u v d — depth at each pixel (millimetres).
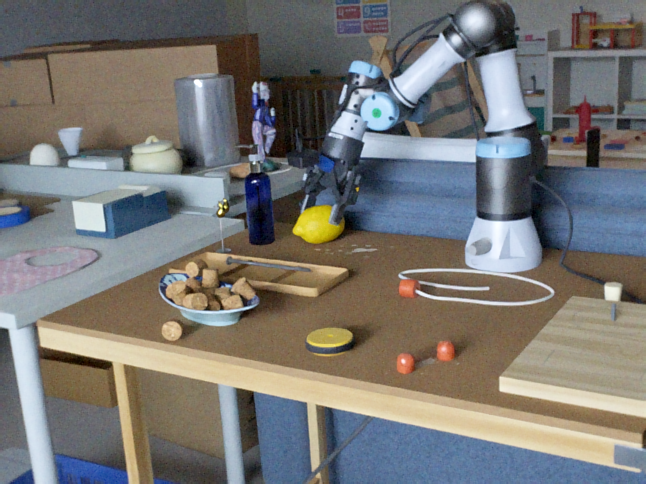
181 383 2422
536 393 1014
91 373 2749
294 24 6637
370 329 1248
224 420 1998
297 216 4975
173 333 1249
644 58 5449
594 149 3463
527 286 1382
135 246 1747
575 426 956
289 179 2285
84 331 1322
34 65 3200
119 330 1303
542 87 5794
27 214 1990
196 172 2453
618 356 1066
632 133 4129
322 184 1678
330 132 1647
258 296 1413
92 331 1313
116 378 1359
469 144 1836
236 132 2552
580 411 976
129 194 1861
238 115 3495
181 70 3164
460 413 1025
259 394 2042
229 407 1986
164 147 2297
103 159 2219
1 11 4899
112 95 3210
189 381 2400
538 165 1524
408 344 1187
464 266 1499
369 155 1953
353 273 1498
